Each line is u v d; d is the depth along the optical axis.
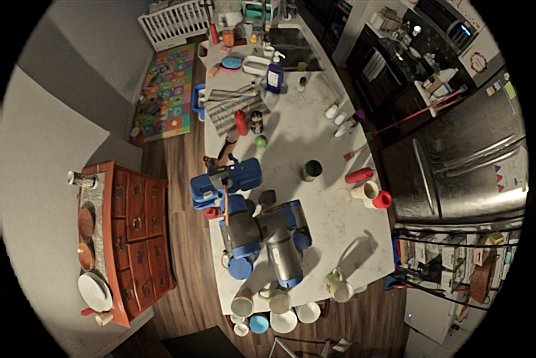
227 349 1.117
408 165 1.237
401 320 1.112
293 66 1.245
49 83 0.517
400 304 1.198
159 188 1.461
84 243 0.633
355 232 0.663
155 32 1.961
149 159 1.741
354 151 0.777
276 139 0.795
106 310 0.561
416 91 1.044
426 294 0.900
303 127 0.814
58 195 0.599
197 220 1.550
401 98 1.263
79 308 0.428
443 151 0.814
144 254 1.036
